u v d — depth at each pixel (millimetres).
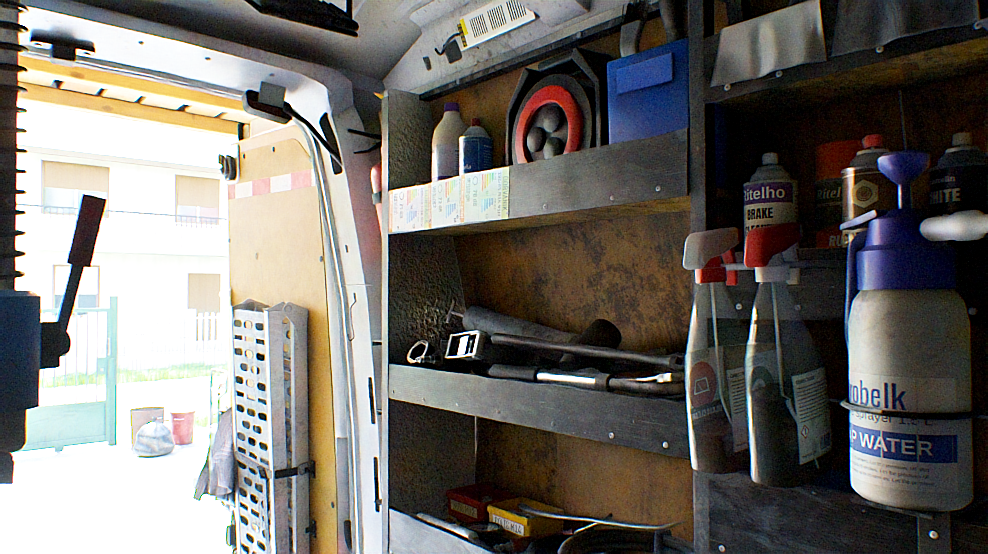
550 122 1200
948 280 645
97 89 4191
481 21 1349
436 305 1607
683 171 951
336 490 2055
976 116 838
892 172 679
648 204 1069
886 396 648
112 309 9213
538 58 1311
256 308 2318
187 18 1465
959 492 631
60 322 865
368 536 1831
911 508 638
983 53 749
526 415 1182
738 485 882
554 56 1313
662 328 1248
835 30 789
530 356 1426
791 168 1018
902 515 738
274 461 2087
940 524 708
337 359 2048
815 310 811
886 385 648
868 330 663
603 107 1124
